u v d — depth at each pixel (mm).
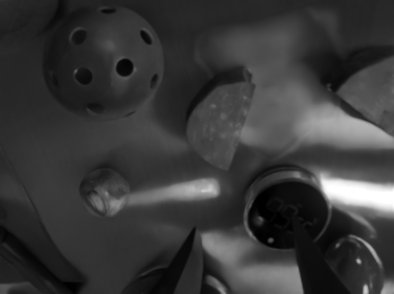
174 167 248
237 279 306
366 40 148
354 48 152
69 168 277
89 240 329
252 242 272
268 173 221
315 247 111
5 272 407
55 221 324
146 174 260
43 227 333
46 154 274
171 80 203
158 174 257
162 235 298
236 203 252
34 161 282
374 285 205
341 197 216
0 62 225
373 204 209
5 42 204
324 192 200
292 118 192
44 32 201
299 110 187
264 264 284
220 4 160
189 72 196
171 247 304
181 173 250
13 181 302
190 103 206
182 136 229
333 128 186
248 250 279
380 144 180
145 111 224
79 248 341
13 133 268
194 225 280
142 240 309
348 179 205
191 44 183
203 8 165
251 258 284
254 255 281
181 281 136
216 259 298
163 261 319
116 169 265
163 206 276
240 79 174
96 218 307
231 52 177
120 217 298
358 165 195
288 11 151
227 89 172
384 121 151
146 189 270
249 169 229
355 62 149
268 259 279
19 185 304
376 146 182
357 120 176
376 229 221
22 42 200
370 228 223
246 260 288
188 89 204
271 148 212
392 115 147
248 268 293
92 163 267
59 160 274
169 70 199
